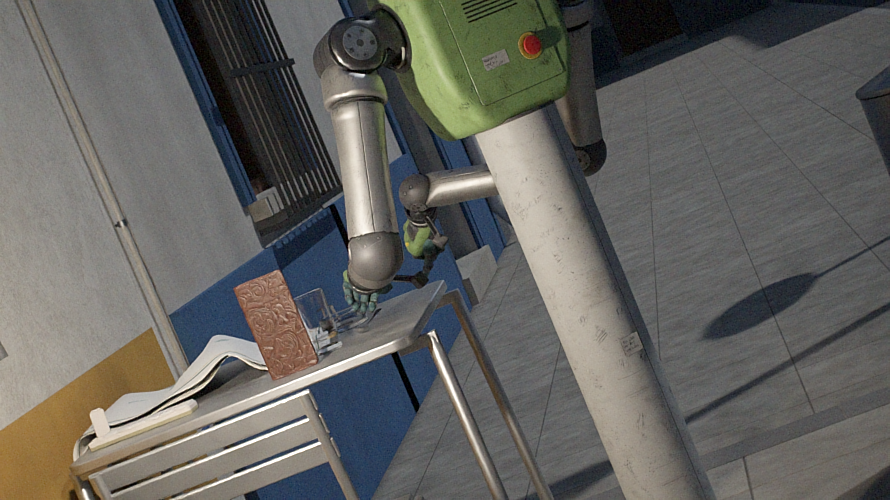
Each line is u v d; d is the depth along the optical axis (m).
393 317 3.692
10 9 4.436
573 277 3.207
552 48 3.228
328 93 3.126
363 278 3.104
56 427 3.718
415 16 3.125
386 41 3.152
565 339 3.256
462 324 3.939
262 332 3.461
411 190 3.569
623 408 3.229
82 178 4.463
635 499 3.272
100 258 4.364
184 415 3.488
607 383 3.228
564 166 3.204
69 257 4.167
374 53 3.136
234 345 3.754
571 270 3.206
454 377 3.436
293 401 2.992
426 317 3.580
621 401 3.228
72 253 4.196
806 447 4.417
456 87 3.136
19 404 3.588
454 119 3.200
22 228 3.961
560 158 3.202
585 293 3.209
